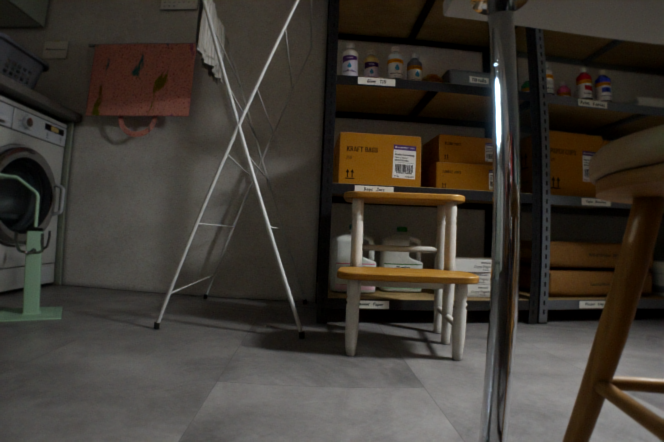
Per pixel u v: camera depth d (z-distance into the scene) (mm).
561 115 1736
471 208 1920
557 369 915
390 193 1197
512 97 509
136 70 1826
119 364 848
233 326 1305
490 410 488
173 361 907
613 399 362
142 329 1169
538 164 1488
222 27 1679
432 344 1170
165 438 553
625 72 2009
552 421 639
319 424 638
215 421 625
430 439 590
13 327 1043
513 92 510
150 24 1940
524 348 1113
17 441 503
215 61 1596
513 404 717
